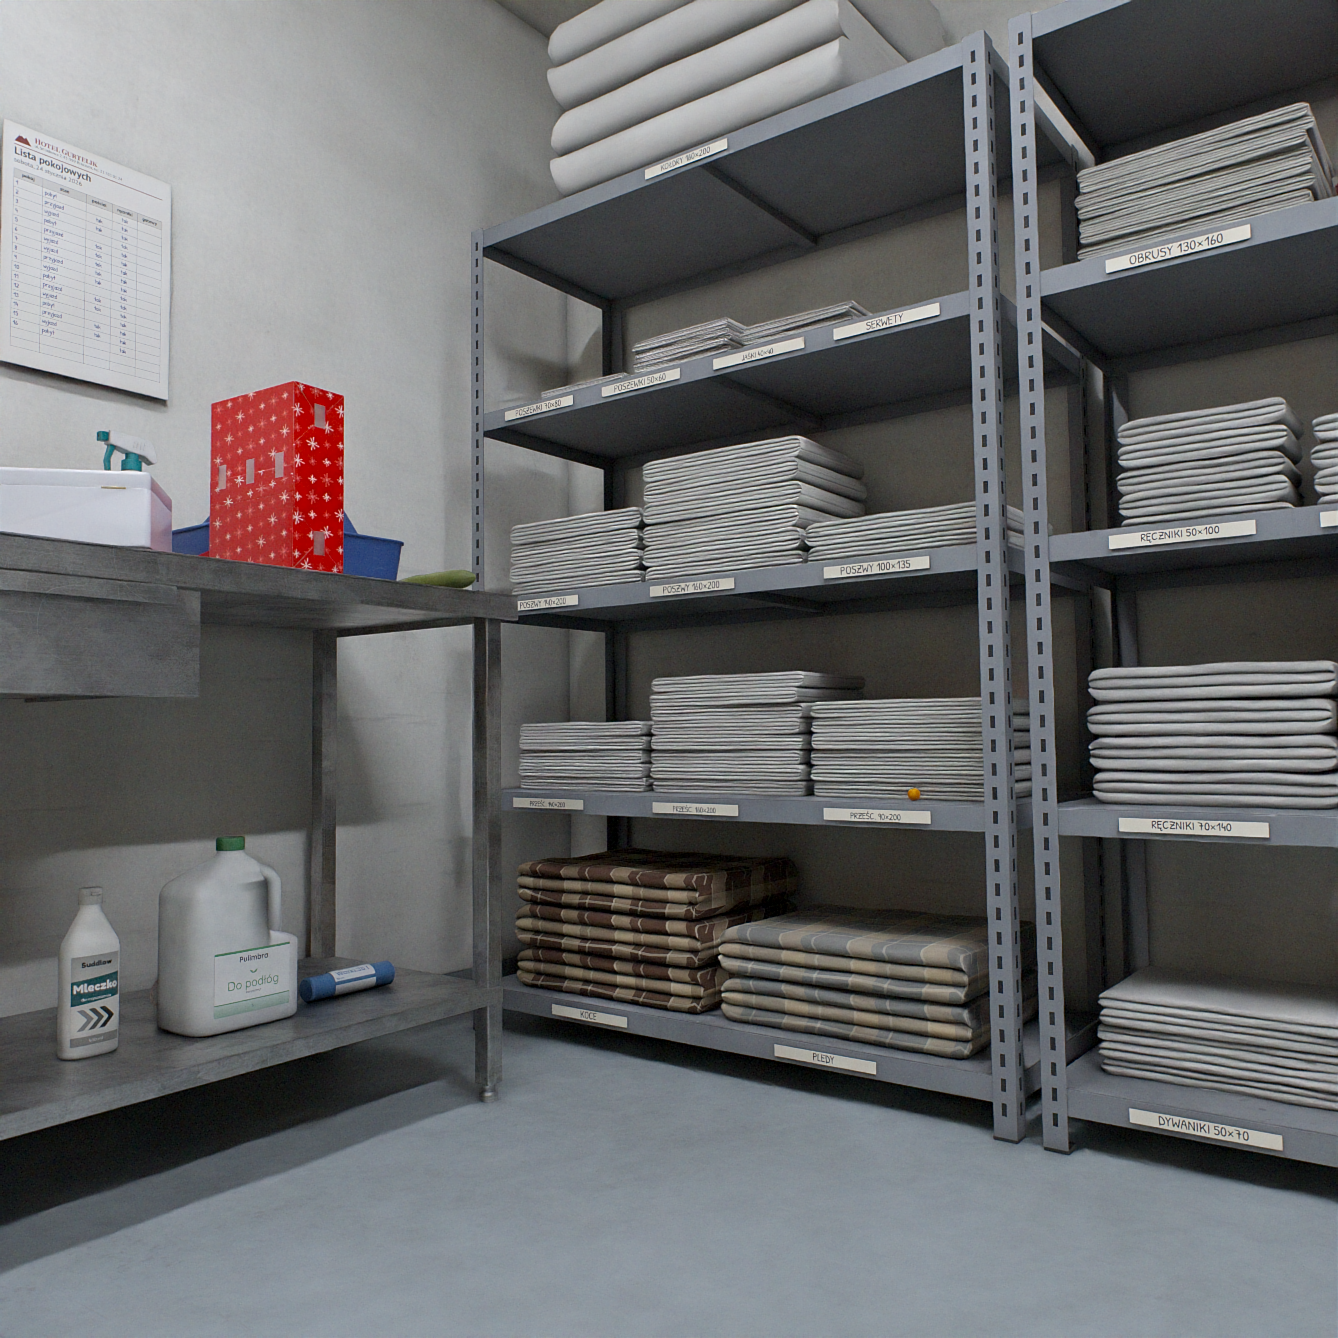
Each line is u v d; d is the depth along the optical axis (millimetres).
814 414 2561
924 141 2194
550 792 2396
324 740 2313
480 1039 2003
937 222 2458
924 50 2328
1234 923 2054
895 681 2474
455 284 2777
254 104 2346
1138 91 2031
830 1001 2010
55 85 2021
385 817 2532
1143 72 1972
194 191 2228
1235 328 2041
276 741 2319
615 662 2930
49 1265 1396
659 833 2845
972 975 1878
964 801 1923
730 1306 1275
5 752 1903
